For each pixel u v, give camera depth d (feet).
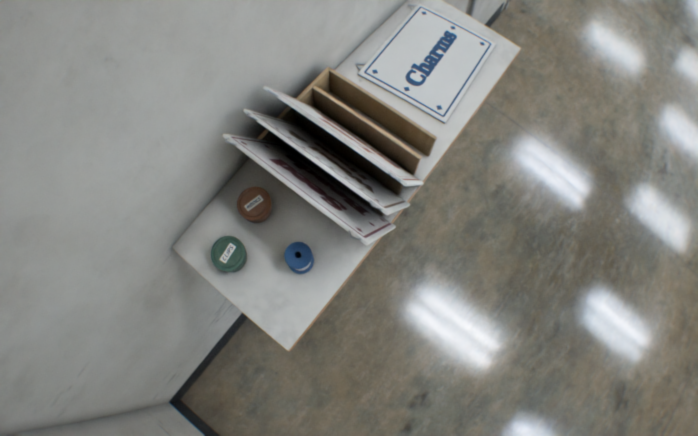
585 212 5.720
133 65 1.427
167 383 4.158
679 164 5.993
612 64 6.639
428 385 5.016
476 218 5.703
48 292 1.706
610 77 6.536
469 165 5.953
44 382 2.030
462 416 4.875
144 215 2.109
